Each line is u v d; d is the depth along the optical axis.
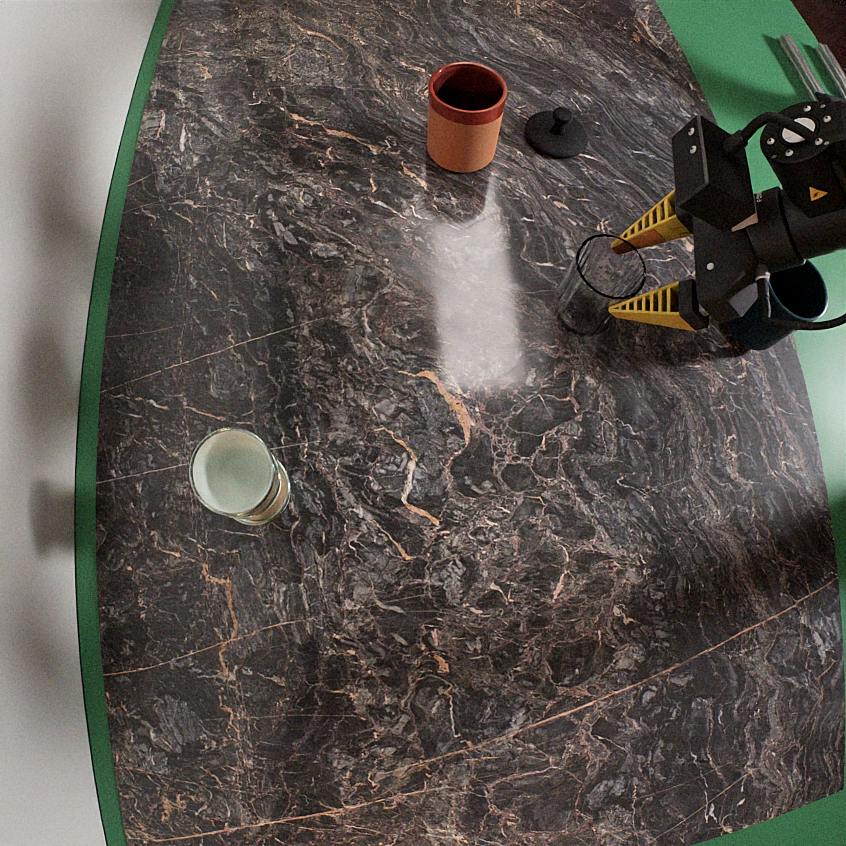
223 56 0.653
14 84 0.383
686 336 0.557
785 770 0.445
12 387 0.417
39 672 0.401
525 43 0.661
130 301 0.561
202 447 0.392
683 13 0.700
